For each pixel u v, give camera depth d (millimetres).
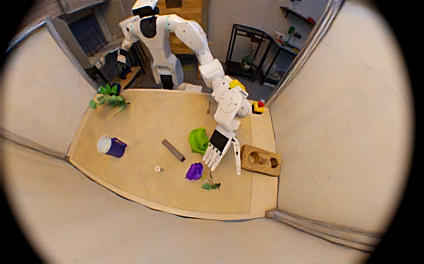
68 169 301
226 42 1692
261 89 1808
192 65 2040
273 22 1082
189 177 401
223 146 345
